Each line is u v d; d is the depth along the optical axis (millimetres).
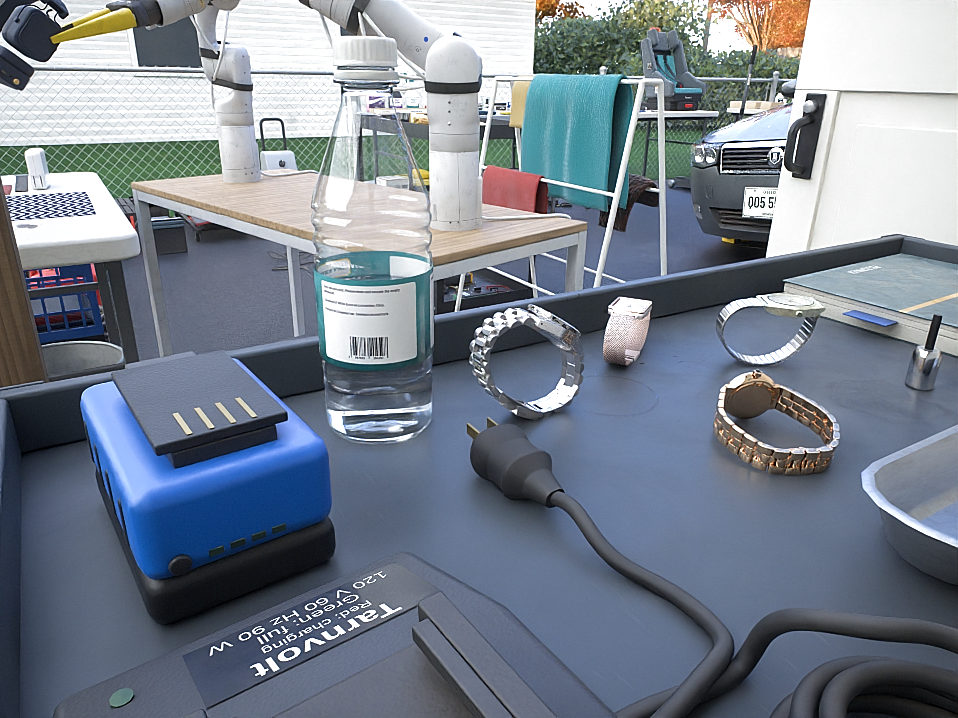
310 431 279
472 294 2688
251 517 260
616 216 1917
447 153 1226
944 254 730
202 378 297
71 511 325
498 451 338
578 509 304
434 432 402
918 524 265
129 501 238
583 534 299
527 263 3963
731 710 228
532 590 280
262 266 3811
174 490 241
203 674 188
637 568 282
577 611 269
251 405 273
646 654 249
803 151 1195
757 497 344
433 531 315
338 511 328
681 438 400
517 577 287
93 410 295
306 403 435
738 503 339
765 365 502
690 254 4229
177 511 242
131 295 3283
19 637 248
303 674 180
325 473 276
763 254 4259
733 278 635
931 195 1044
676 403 443
